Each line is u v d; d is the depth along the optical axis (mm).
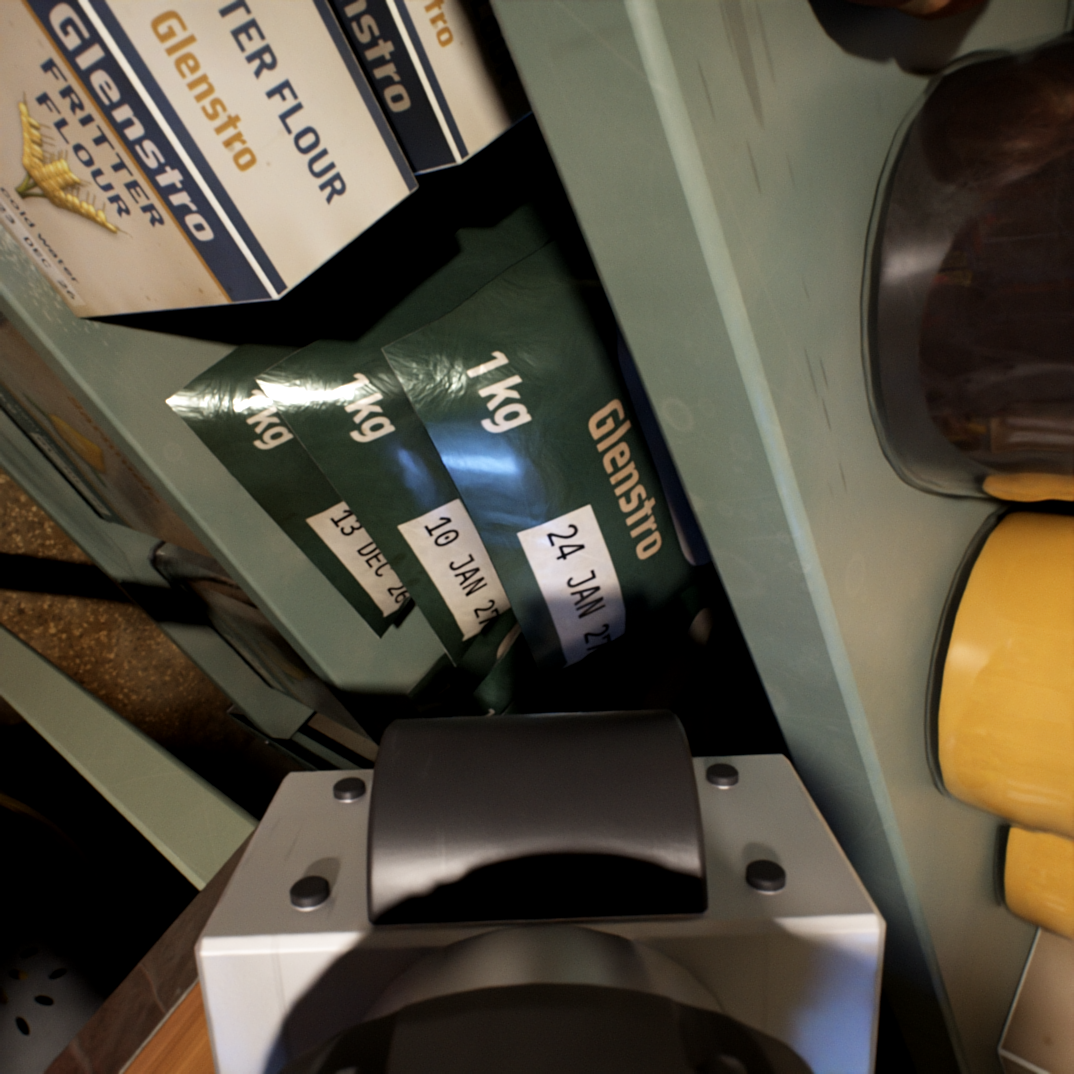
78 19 250
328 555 514
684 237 150
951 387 179
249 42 278
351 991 126
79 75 272
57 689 454
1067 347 162
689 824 128
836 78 167
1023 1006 412
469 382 341
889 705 239
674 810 129
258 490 485
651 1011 85
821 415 184
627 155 145
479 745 138
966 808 270
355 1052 90
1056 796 239
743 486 187
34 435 777
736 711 655
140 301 373
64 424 678
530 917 126
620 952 119
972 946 345
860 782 248
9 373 671
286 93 290
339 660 588
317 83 297
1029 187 161
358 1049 90
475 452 355
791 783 159
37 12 261
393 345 334
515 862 126
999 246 164
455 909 126
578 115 145
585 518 378
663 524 402
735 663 642
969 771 252
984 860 338
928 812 278
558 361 347
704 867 126
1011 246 163
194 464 495
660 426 190
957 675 248
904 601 235
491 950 118
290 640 580
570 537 382
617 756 135
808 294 172
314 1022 127
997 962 381
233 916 129
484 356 340
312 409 400
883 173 182
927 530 239
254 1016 127
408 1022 86
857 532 206
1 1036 782
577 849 127
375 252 504
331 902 132
